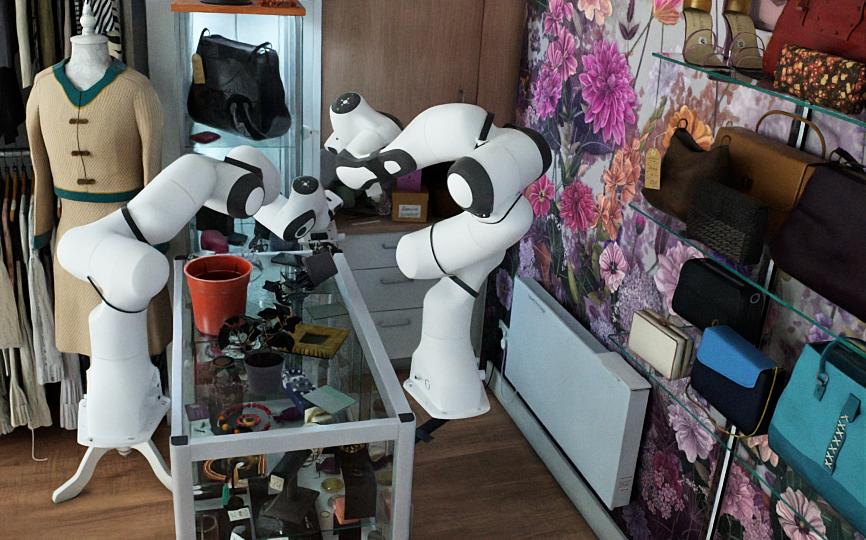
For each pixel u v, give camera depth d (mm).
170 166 1792
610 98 2644
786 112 1870
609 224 2699
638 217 2539
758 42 2000
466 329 1914
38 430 3216
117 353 1718
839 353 1608
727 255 1711
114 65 2441
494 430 3433
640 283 2553
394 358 3720
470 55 3169
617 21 2577
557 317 2895
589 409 2719
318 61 2980
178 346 2074
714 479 2259
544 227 3140
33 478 2953
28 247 2875
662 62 2372
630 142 2553
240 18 2844
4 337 2873
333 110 1862
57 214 2868
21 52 2564
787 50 1512
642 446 2606
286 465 1898
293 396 2373
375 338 2179
